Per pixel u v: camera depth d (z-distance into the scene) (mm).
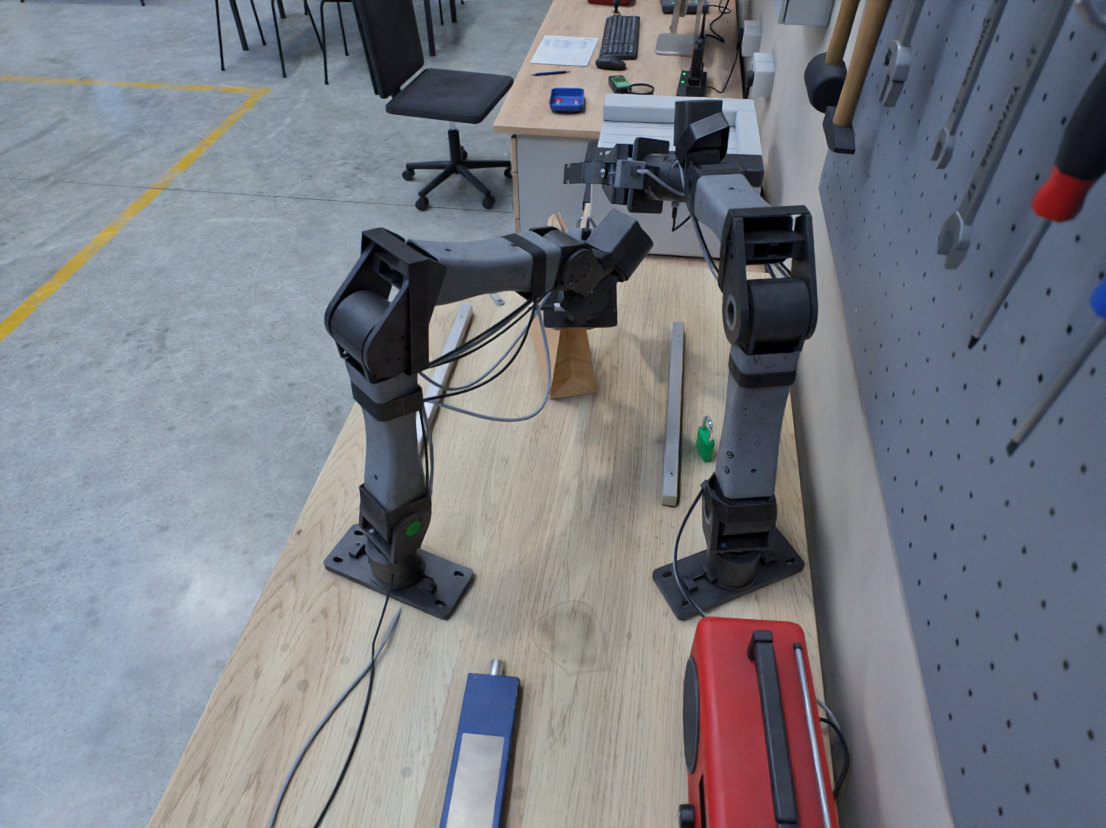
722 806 638
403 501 862
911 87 771
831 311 1089
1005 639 478
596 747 821
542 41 2889
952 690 545
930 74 718
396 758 815
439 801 783
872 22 806
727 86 2557
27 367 2679
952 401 595
